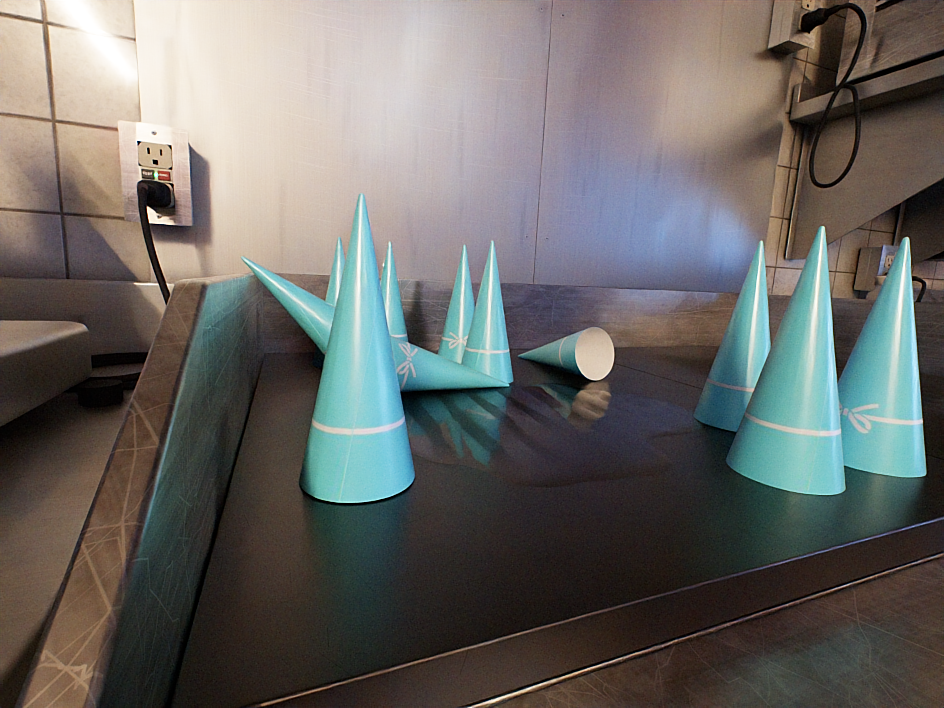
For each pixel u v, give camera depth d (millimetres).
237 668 122
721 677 152
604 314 750
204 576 162
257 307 459
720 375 353
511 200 772
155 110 577
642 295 772
